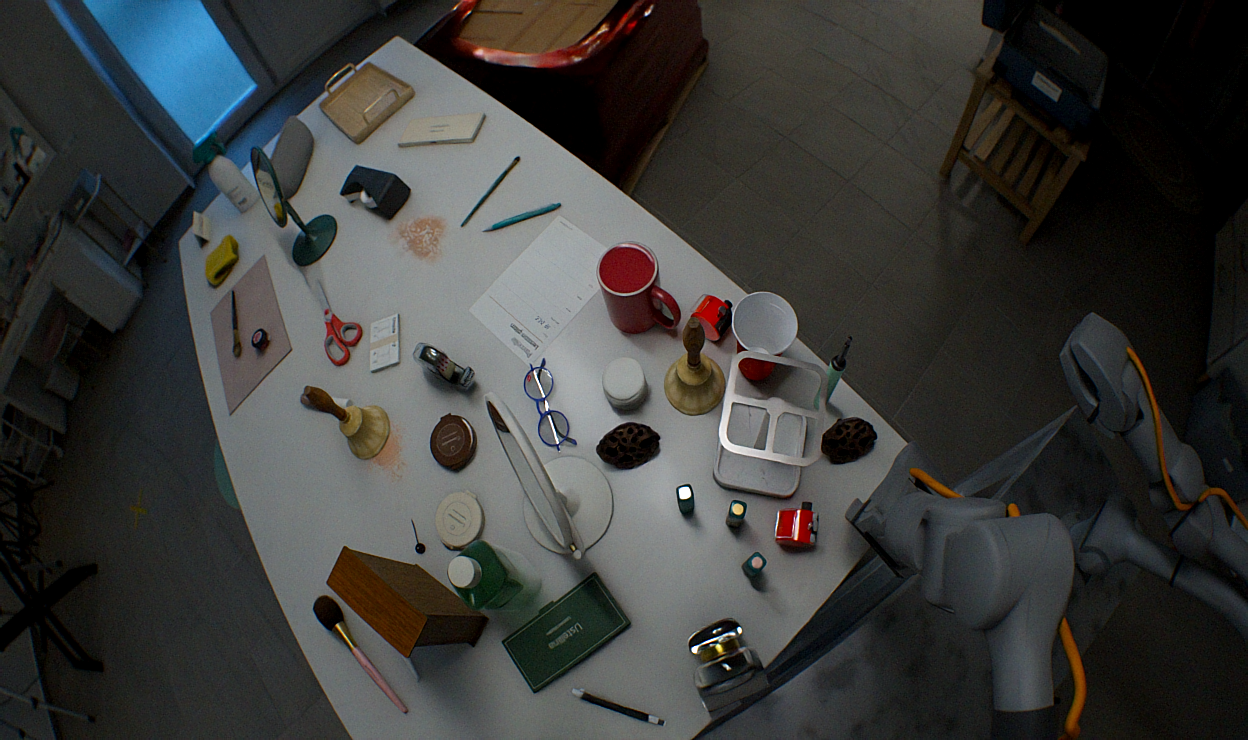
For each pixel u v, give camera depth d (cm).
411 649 45.0
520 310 78.6
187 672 133.4
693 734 53.8
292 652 134.8
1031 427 130.4
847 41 205.2
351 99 110.9
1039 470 67.4
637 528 64.4
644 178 183.6
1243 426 93.4
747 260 165.1
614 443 64.8
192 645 137.7
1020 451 86.2
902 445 63.2
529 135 93.5
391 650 61.7
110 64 153.2
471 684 59.1
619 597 61.5
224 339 87.4
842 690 61.6
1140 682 88.7
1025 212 145.0
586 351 74.5
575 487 66.0
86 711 124.7
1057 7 125.9
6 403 158.4
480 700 58.2
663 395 70.5
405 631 45.8
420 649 61.5
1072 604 57.9
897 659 61.8
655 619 59.9
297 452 75.1
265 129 251.5
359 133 100.4
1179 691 80.1
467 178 91.5
